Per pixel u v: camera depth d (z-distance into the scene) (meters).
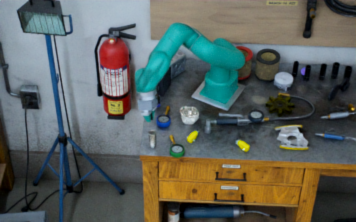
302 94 3.333
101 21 3.406
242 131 3.171
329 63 3.503
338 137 3.122
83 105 3.780
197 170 3.153
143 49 3.506
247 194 3.244
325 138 3.144
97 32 3.451
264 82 3.388
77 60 3.576
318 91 3.347
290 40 3.397
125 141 3.946
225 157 3.067
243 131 3.171
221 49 2.959
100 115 3.823
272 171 3.132
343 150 3.096
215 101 3.286
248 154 3.079
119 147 3.981
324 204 4.039
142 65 3.575
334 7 3.259
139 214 3.989
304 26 3.339
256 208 3.792
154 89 2.983
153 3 3.297
